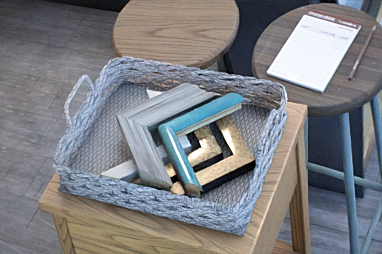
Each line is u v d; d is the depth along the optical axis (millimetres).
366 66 1815
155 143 1678
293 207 1817
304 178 1780
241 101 1655
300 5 2164
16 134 2907
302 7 1990
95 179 1559
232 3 2047
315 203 2476
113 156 1674
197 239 1504
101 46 3161
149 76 1784
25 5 3434
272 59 1883
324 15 1945
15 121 2955
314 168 2264
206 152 1607
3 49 3255
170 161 1629
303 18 1950
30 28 3319
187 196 1553
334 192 2491
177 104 1677
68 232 1677
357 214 2421
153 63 1758
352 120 2305
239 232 1490
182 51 1956
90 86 1724
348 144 1848
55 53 3181
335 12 1957
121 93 1799
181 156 1565
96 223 1588
